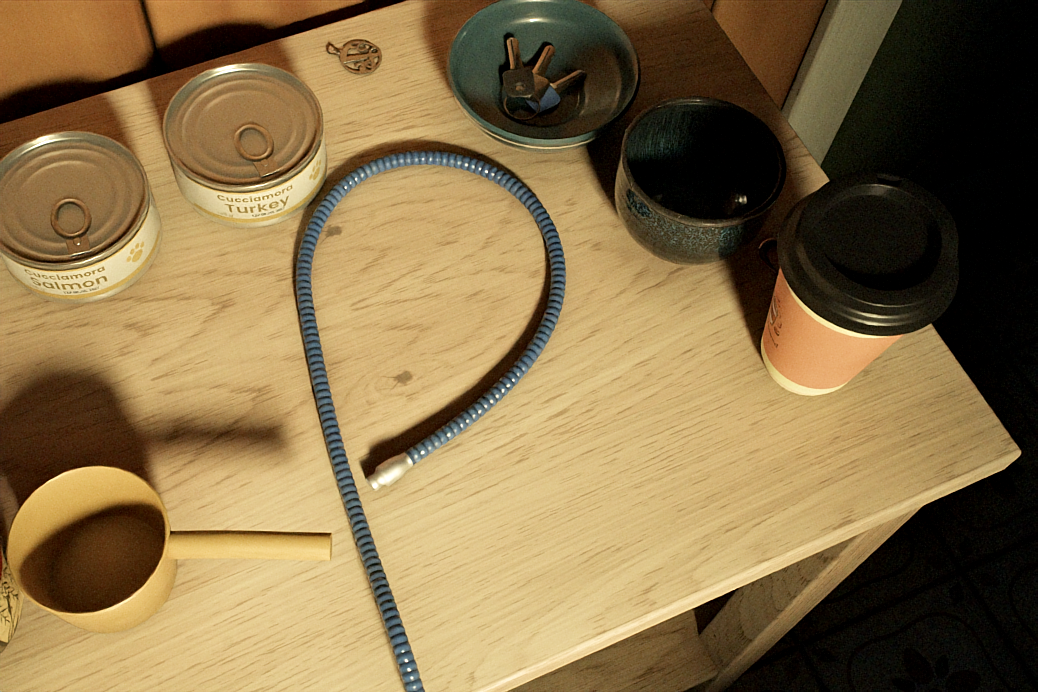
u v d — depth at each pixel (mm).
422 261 652
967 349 1585
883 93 1149
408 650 536
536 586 572
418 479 594
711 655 1029
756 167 644
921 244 537
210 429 602
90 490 553
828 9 966
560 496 593
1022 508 1485
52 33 666
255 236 655
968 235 1600
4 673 544
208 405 608
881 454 609
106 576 563
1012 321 1607
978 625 1416
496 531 583
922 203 535
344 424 606
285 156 638
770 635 923
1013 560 1454
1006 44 1201
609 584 573
